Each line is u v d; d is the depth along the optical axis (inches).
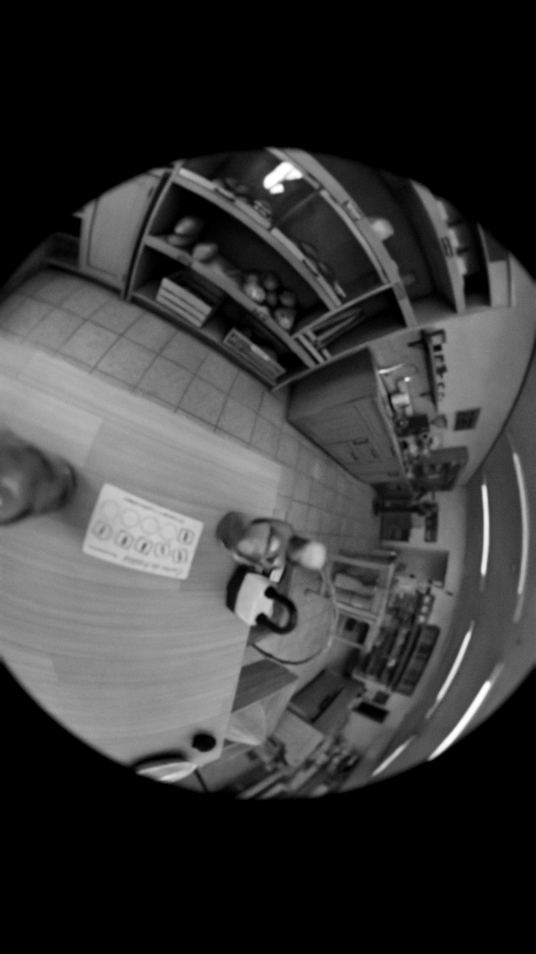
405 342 37.30
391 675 87.01
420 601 107.65
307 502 71.09
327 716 39.16
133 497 4.23
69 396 2.83
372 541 144.07
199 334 39.37
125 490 4.13
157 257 18.40
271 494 8.19
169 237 12.25
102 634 2.62
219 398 46.02
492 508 59.14
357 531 112.92
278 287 29.43
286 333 36.00
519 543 27.00
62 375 2.54
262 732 8.44
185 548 5.19
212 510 6.10
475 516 88.65
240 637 6.13
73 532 2.88
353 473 98.57
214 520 6.12
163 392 35.09
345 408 47.52
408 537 150.33
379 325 30.60
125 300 24.14
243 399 51.92
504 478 45.45
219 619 5.64
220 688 4.72
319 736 25.87
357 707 87.20
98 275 13.86
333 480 88.79
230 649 5.65
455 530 114.57
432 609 98.03
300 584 65.28
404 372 48.26
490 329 16.19
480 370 29.63
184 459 5.52
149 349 31.61
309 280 21.75
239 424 50.41
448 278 10.49
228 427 47.74
